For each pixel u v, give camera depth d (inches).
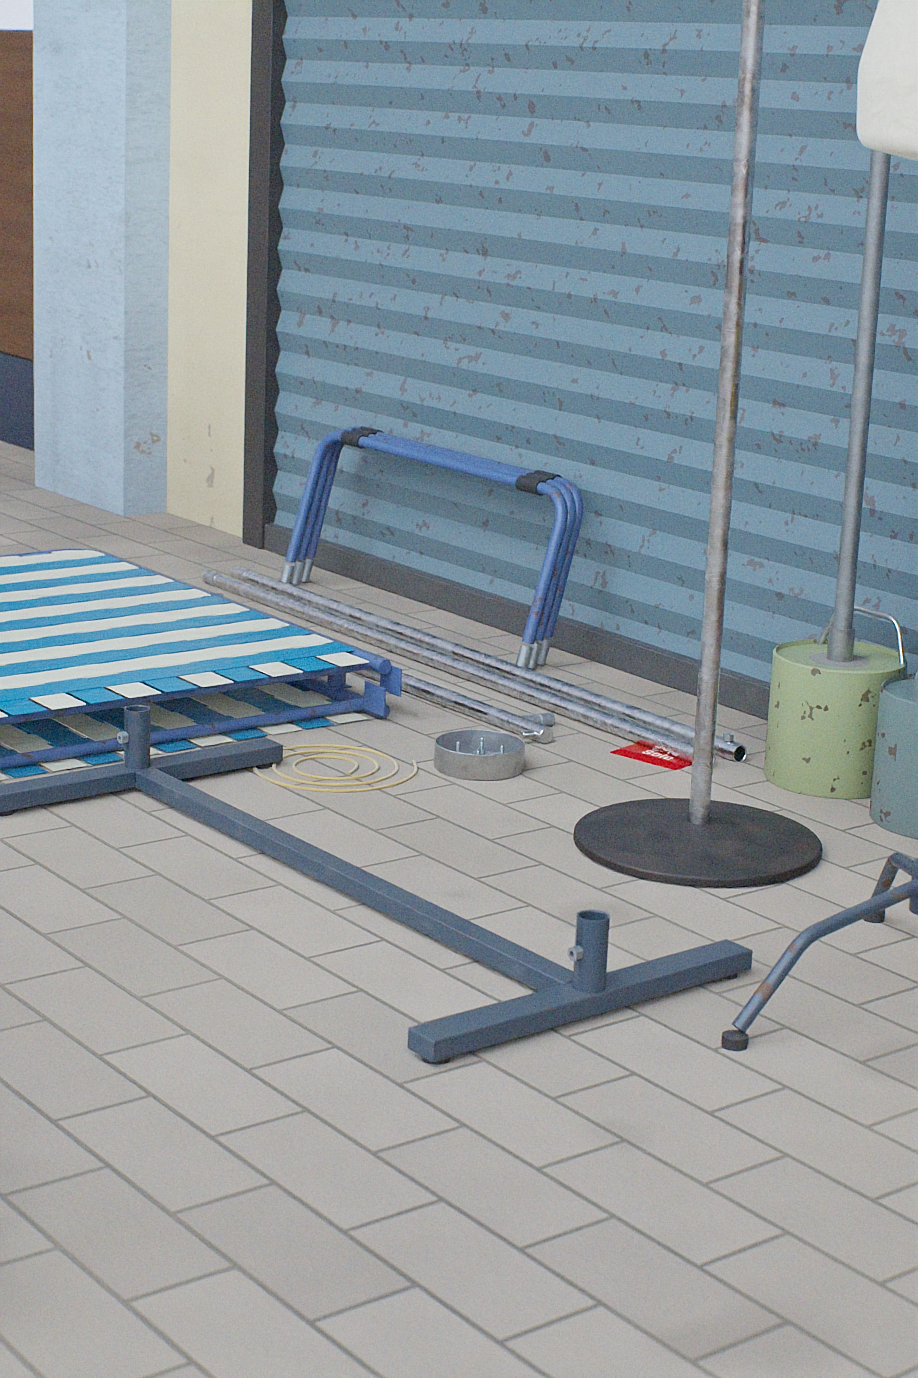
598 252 139.30
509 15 143.42
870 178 113.17
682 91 131.93
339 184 160.02
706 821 109.36
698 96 130.86
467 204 149.25
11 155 231.26
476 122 147.27
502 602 150.00
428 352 154.24
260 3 162.73
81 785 112.36
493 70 145.41
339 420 163.48
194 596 141.33
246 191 169.40
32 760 117.36
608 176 138.21
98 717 126.81
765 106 126.69
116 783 113.61
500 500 150.29
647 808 112.90
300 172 163.29
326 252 161.94
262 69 163.60
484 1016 86.51
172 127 176.44
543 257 143.81
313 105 161.51
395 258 155.77
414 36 150.85
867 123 84.63
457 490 153.75
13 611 135.79
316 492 159.94
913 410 121.26
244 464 172.23
